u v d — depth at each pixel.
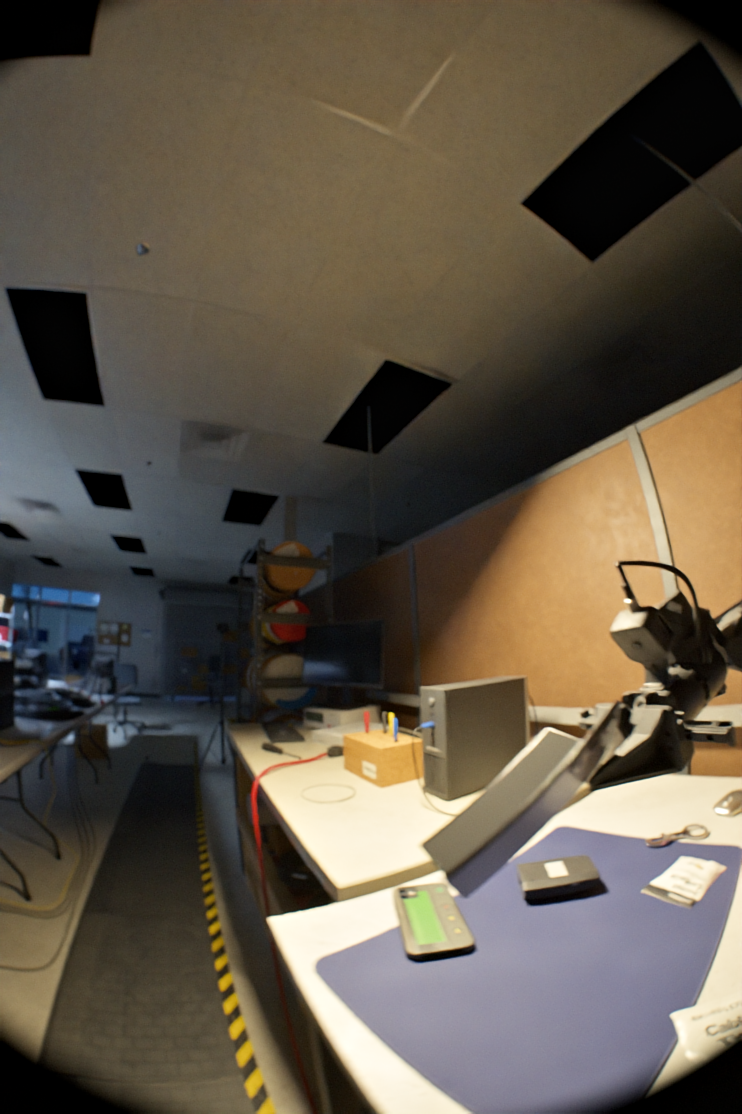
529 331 2.022
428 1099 0.084
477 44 0.553
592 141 0.842
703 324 1.669
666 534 0.810
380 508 4.887
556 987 0.184
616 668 0.901
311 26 0.501
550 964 0.219
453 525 1.654
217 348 2.105
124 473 3.547
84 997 0.427
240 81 0.675
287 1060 0.408
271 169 1.075
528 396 2.663
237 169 1.049
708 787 0.505
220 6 0.366
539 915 0.310
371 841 0.585
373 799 0.806
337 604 2.752
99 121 0.661
